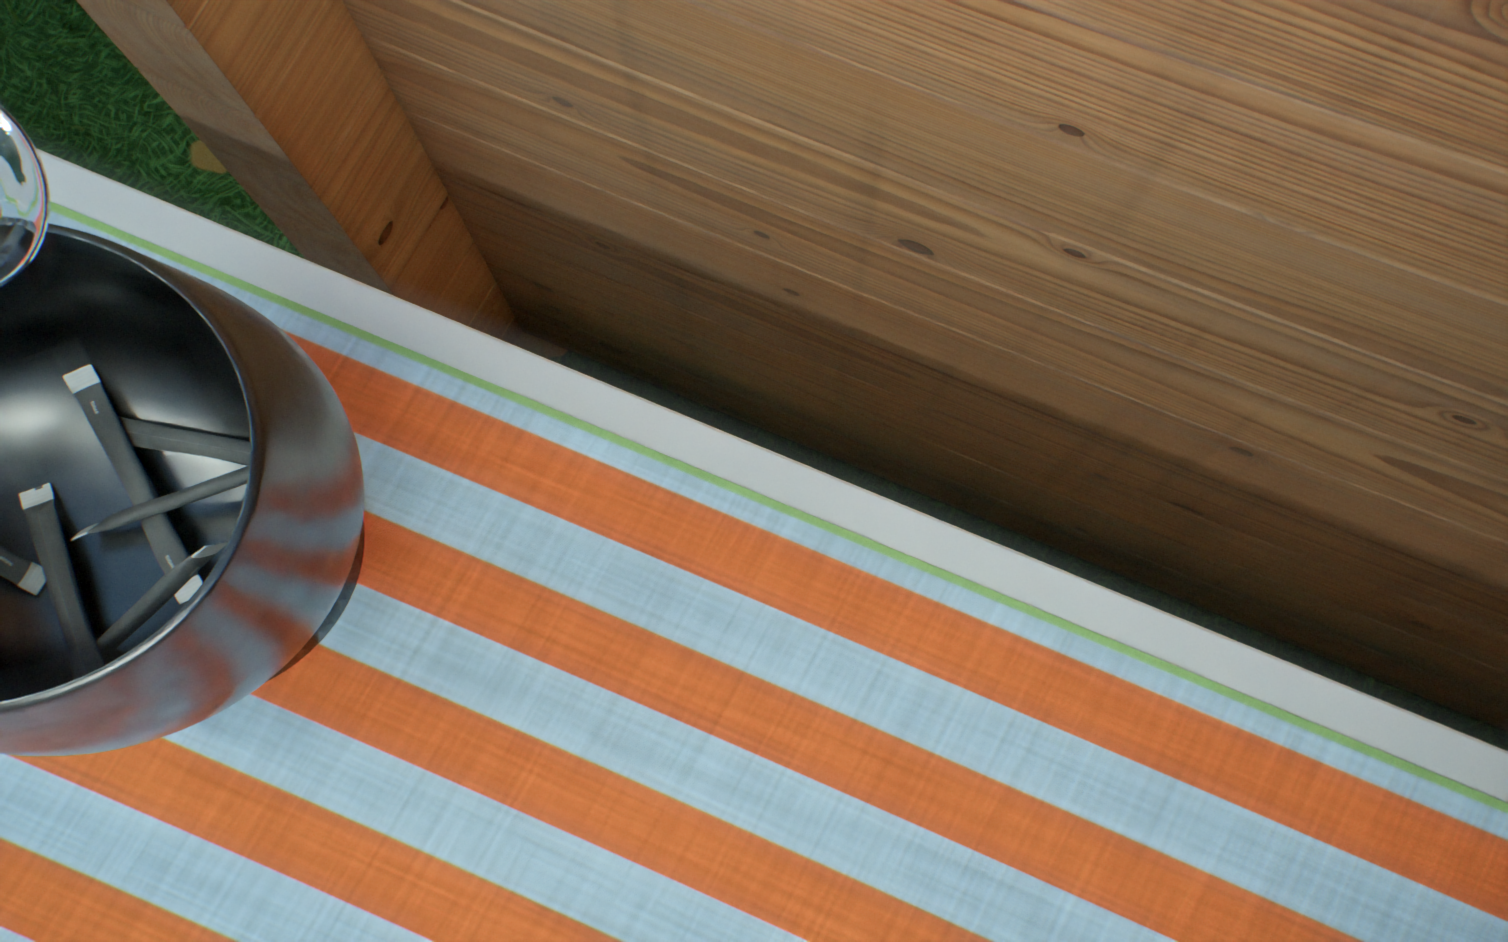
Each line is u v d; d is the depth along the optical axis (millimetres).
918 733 746
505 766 748
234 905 739
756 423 1640
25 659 689
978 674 751
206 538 708
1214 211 777
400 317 795
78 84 1752
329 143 1066
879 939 728
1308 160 698
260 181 1116
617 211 1159
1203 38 642
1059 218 856
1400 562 1194
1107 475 1288
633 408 783
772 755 746
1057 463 1315
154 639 555
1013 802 739
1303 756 740
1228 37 635
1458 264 734
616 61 902
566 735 750
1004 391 1187
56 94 1750
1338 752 740
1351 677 1590
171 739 754
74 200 812
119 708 584
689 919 732
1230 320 893
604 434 779
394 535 771
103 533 711
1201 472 1180
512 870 738
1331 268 786
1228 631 1602
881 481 1642
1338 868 730
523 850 740
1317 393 944
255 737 754
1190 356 969
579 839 740
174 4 836
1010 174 829
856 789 742
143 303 691
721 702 751
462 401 784
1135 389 1065
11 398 709
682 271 1234
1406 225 718
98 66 1755
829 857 736
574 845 740
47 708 558
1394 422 940
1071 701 747
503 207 1272
